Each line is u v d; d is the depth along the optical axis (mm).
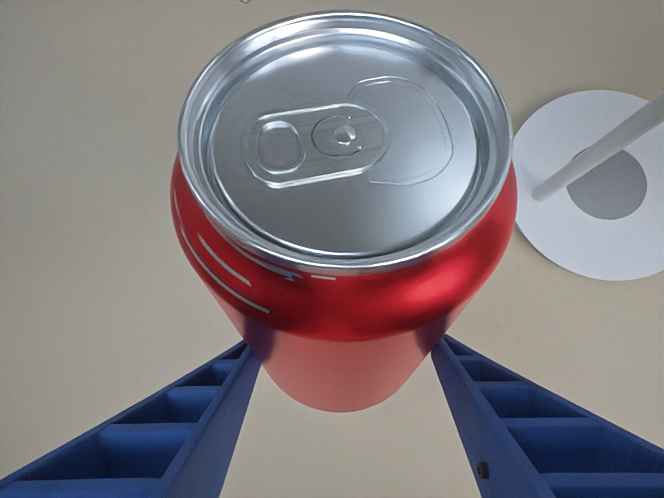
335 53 84
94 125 453
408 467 391
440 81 81
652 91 450
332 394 119
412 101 78
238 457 395
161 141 449
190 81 460
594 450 75
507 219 75
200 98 75
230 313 81
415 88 80
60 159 447
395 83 80
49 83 462
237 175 71
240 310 71
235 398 95
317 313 67
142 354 412
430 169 72
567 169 349
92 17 475
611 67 455
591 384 401
